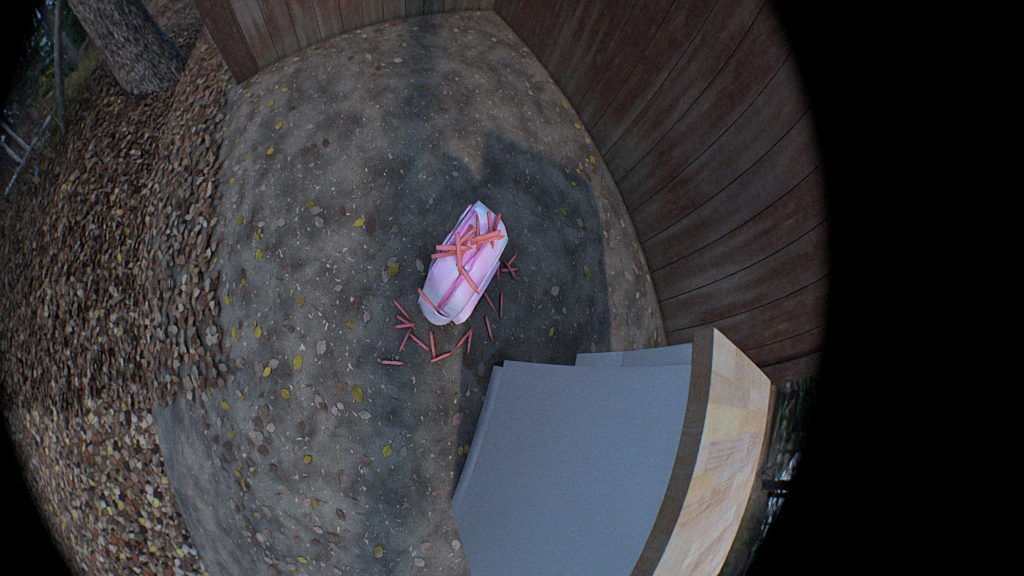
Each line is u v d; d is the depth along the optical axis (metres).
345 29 1.569
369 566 0.751
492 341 1.033
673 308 0.911
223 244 1.155
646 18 0.547
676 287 0.878
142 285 1.225
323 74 1.459
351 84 1.419
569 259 1.122
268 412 0.946
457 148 1.278
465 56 1.497
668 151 0.761
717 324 0.557
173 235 1.223
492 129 1.317
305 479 0.873
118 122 1.222
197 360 0.990
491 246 0.679
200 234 1.174
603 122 1.181
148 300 1.204
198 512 0.808
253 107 1.413
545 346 1.019
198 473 0.860
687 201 0.711
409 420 0.955
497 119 1.339
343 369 1.008
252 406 0.951
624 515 0.164
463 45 1.536
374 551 0.776
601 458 0.271
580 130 1.348
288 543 0.764
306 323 1.056
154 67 1.455
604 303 1.059
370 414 0.961
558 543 0.254
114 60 0.903
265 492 0.838
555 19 1.171
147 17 1.049
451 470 0.893
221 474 0.838
